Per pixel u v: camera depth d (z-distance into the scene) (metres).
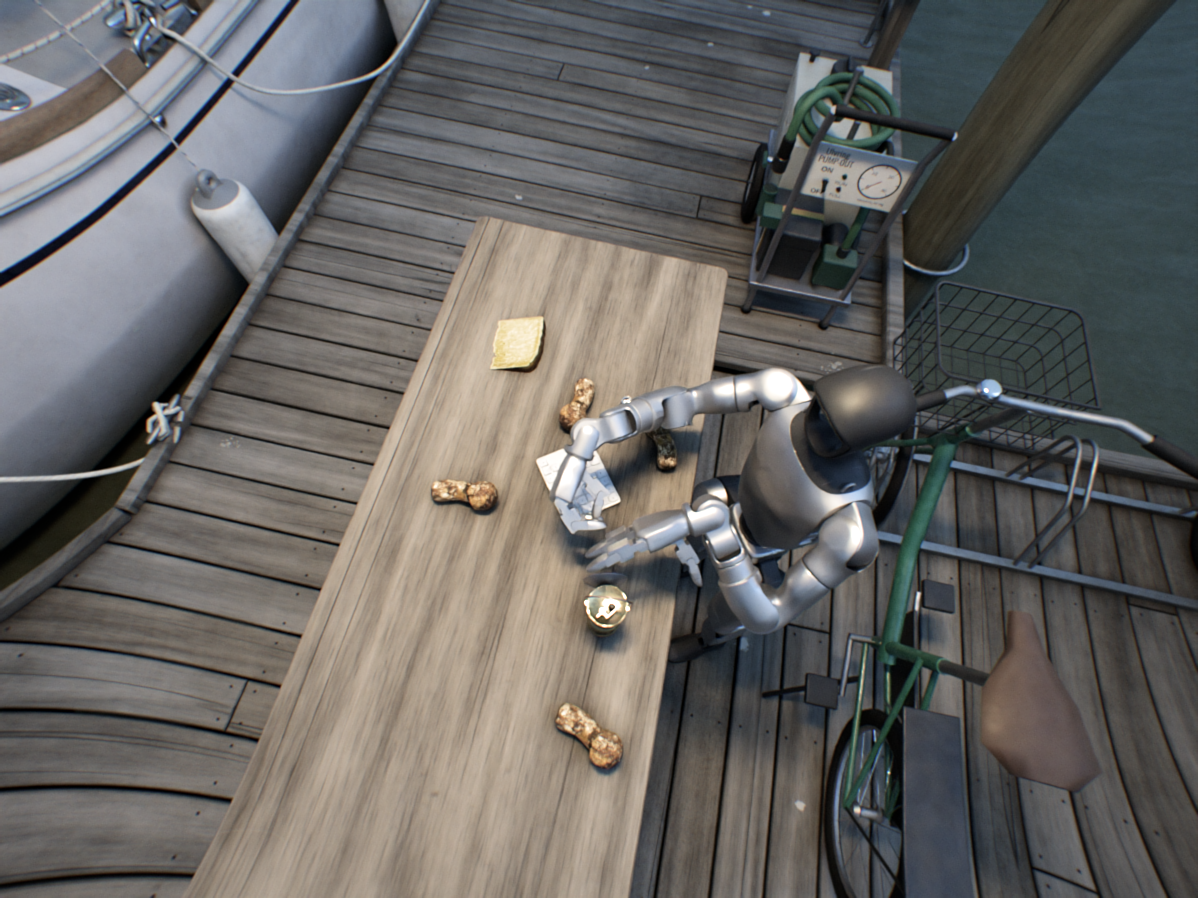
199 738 1.727
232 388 2.209
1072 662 2.033
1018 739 1.034
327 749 0.991
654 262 1.503
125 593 1.877
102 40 2.128
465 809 0.971
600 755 0.977
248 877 0.914
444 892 0.922
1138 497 2.332
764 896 1.686
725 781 1.795
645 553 1.179
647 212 2.766
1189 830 1.865
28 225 1.927
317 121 3.037
